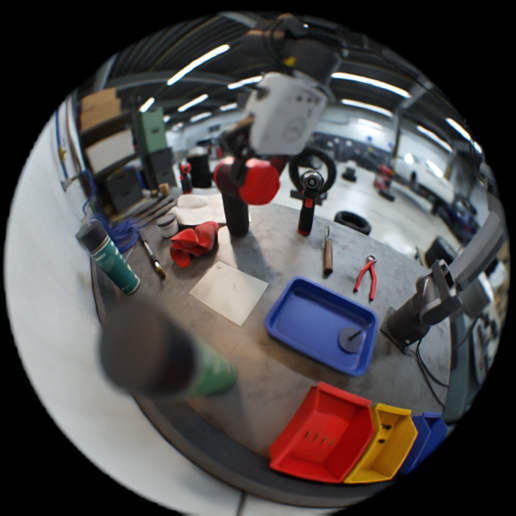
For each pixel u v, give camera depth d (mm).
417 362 162
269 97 87
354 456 55
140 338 58
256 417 162
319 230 479
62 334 60
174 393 65
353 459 51
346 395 146
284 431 136
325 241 407
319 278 344
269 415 164
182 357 71
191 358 82
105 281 284
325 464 75
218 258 402
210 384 108
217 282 346
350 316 270
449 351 128
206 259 401
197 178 3175
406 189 5766
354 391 170
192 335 103
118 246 465
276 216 544
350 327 248
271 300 312
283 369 217
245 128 122
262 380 206
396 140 2724
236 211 393
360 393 164
